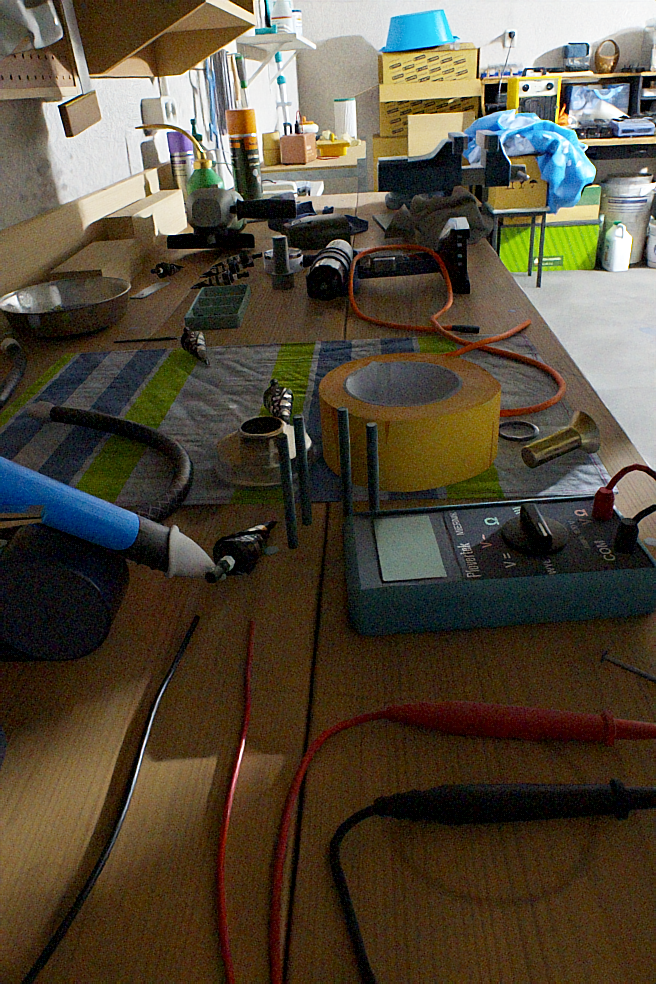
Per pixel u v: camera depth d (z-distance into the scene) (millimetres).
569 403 562
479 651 329
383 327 759
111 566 333
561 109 4698
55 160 1046
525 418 540
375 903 231
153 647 345
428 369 512
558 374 598
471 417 443
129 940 225
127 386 651
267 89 3265
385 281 928
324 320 794
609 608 332
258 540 396
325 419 472
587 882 232
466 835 250
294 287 929
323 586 379
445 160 1398
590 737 276
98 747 294
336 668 325
